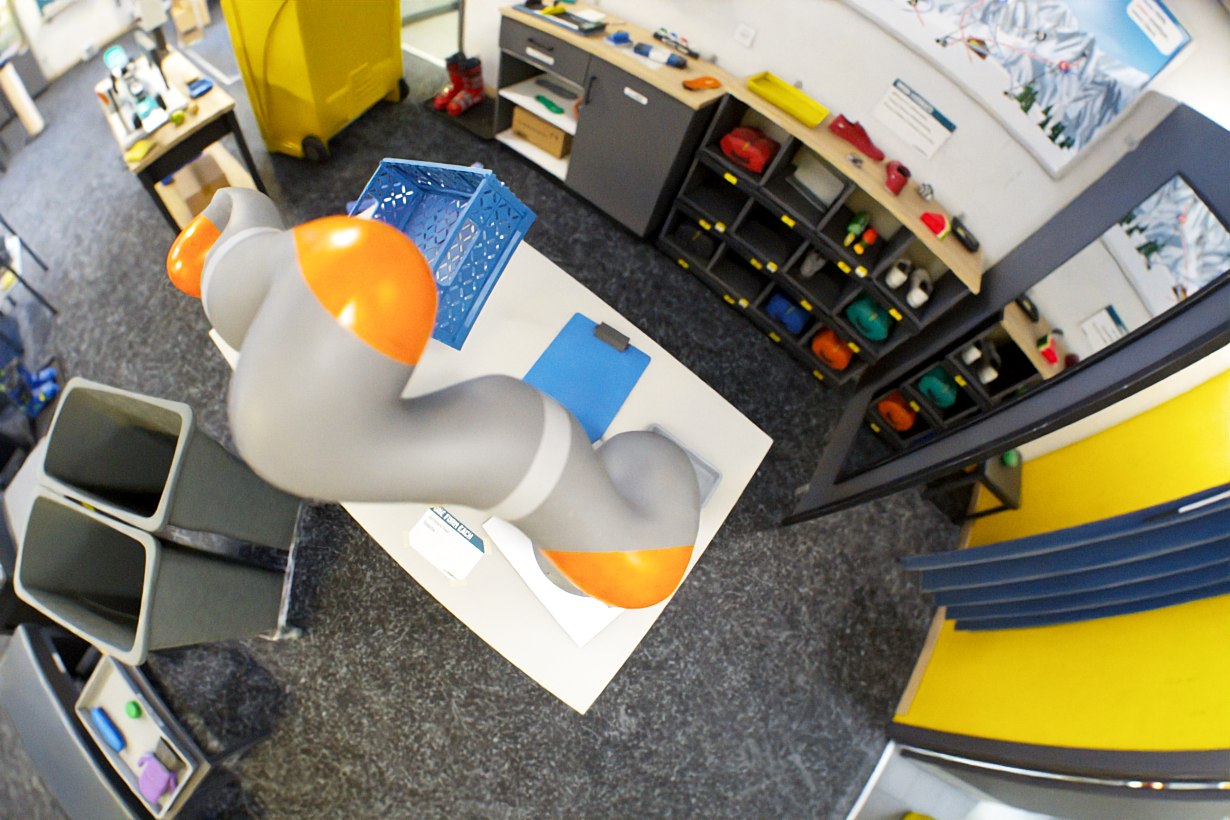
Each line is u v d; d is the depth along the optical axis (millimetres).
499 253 671
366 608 1367
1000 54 907
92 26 1709
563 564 485
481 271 654
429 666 1352
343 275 258
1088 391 680
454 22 2901
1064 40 704
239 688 1105
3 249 854
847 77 1362
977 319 1383
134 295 1455
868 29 1160
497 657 1425
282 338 245
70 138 1568
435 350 1007
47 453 514
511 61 1825
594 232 2231
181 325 1497
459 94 2297
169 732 673
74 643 777
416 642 1372
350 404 279
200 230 389
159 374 1394
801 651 1685
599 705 1440
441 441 347
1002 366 1050
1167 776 409
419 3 2664
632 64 1457
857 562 1904
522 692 1398
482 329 1057
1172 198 528
